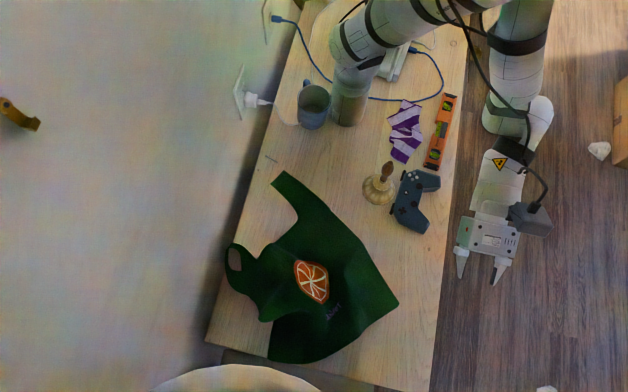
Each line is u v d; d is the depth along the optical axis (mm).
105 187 442
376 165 1037
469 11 476
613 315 1618
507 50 525
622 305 1632
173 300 738
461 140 1890
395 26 596
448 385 1529
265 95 1123
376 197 987
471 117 1933
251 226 981
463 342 1583
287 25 1207
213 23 643
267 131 1070
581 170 1839
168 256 669
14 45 287
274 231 977
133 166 493
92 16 361
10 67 288
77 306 436
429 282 935
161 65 507
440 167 1036
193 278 830
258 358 991
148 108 499
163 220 618
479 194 665
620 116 1879
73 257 411
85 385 488
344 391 965
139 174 512
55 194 364
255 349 884
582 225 1748
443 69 1140
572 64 2043
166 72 524
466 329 1600
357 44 726
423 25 558
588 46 2083
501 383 1532
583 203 1784
